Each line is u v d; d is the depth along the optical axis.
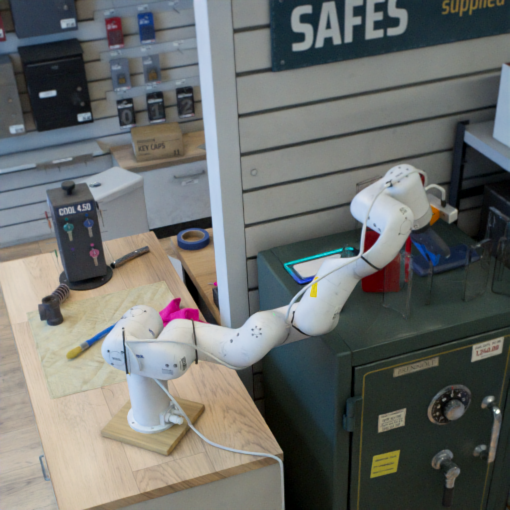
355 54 2.084
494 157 2.174
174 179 4.555
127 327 1.886
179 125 4.722
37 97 4.238
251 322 1.829
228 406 2.177
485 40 2.194
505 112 2.149
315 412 2.169
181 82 4.579
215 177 2.199
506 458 2.370
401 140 2.285
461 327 2.006
